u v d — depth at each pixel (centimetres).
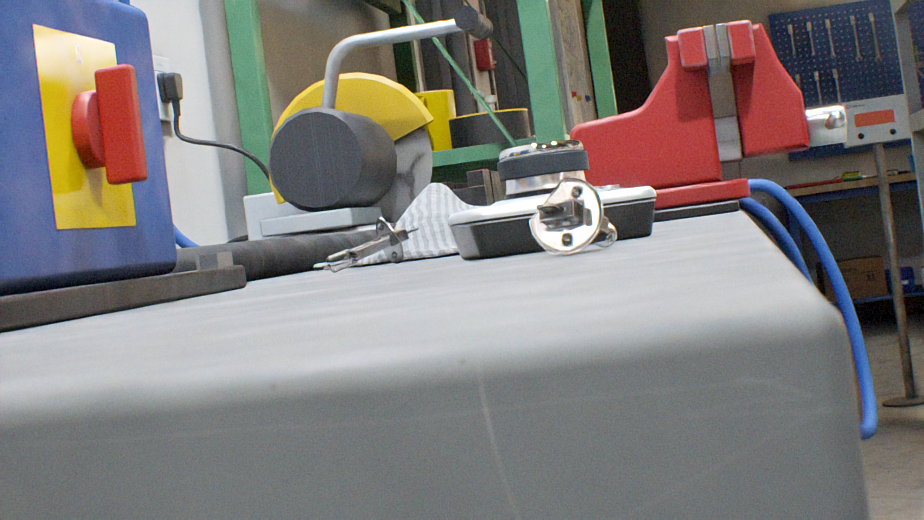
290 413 15.6
